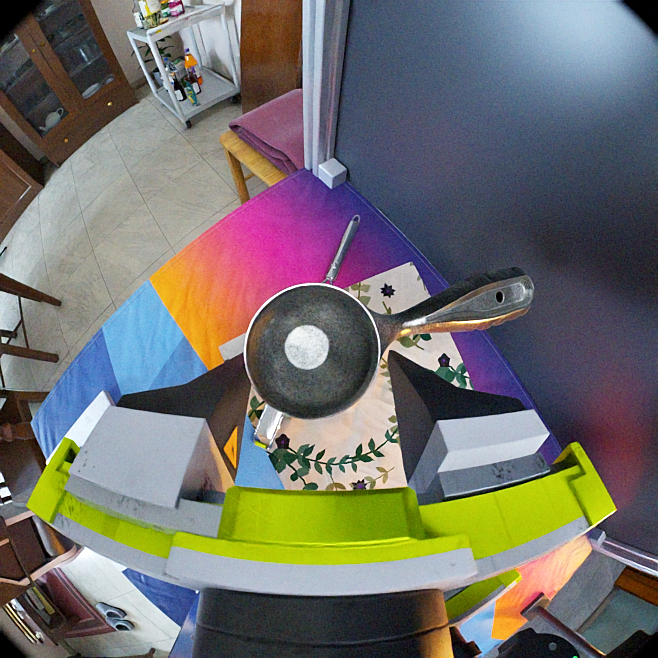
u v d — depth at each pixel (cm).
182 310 30.9
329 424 29.7
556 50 5.6
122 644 62.3
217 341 30.6
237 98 131.8
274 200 34.1
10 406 50.8
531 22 5.1
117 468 5.1
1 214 89.3
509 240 20.7
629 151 6.5
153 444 5.9
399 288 32.9
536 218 16.6
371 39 14.1
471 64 10.9
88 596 70.1
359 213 34.5
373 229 34.2
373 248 33.7
